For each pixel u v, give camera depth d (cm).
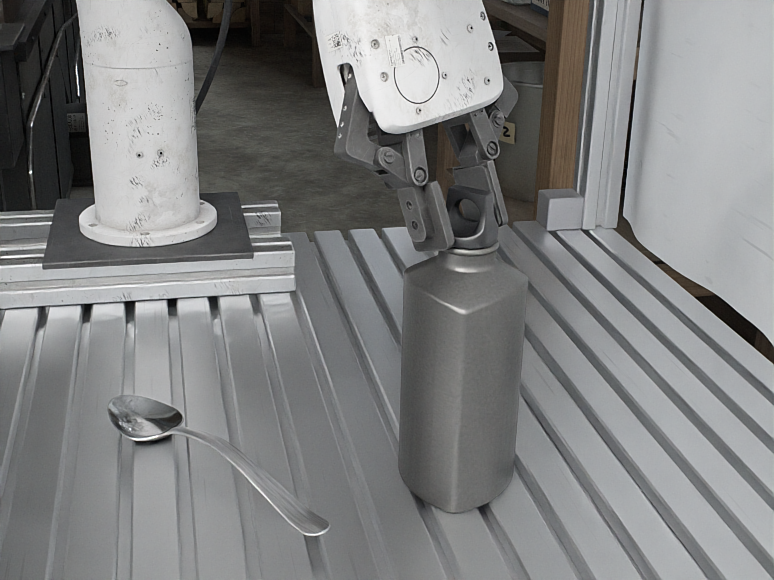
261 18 667.4
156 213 96.3
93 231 96.5
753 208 93.1
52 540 63.7
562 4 177.8
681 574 61.9
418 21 60.0
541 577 61.3
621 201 235.0
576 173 117.2
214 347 87.9
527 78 243.8
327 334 90.6
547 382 83.5
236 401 79.7
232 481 69.7
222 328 92.3
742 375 86.8
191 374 83.4
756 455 74.1
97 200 97.7
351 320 93.7
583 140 115.1
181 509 68.8
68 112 368.7
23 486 68.7
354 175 394.1
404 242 111.7
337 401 80.0
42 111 274.1
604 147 114.2
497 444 66.8
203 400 79.6
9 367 83.8
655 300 98.9
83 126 370.4
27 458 71.7
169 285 96.1
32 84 253.0
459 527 65.6
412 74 60.0
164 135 94.1
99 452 72.6
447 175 253.9
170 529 64.8
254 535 66.4
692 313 96.4
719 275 99.8
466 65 62.3
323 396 83.1
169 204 96.6
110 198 96.1
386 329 91.8
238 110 483.1
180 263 95.5
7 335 89.1
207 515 66.2
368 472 71.1
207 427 76.0
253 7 619.9
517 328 65.1
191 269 96.0
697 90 100.0
